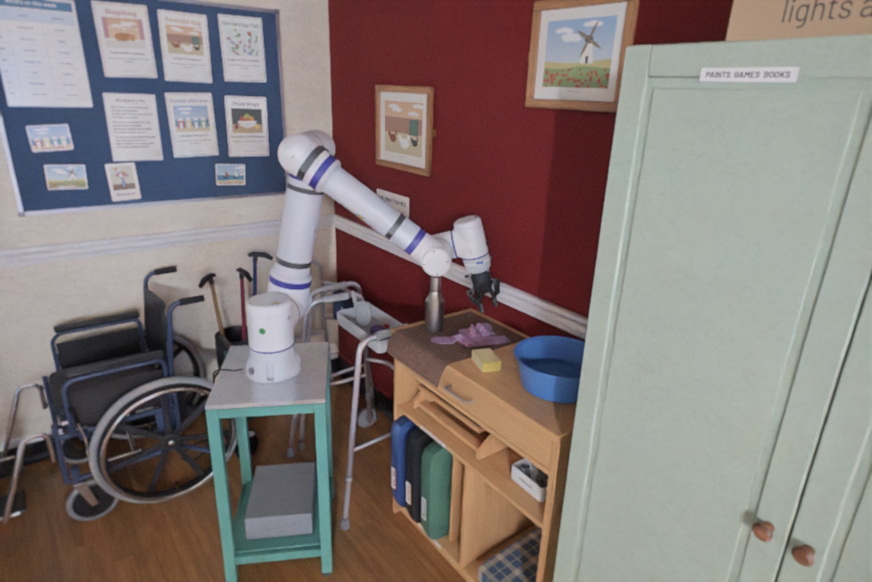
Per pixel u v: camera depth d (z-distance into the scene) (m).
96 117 2.518
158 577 2.159
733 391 1.068
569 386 1.686
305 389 1.970
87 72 2.452
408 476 2.278
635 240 1.179
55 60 2.375
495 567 2.084
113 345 2.728
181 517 2.453
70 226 2.592
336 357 3.692
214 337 3.029
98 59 2.462
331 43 3.039
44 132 2.423
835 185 0.877
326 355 2.221
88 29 2.411
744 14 0.987
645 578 1.324
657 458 1.234
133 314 2.725
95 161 2.564
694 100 1.027
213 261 3.030
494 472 1.937
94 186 2.591
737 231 1.008
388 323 2.649
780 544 1.048
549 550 1.730
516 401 1.734
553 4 1.804
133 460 2.391
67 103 2.441
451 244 1.997
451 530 2.248
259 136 2.968
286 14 2.884
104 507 2.434
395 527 2.435
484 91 2.158
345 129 3.088
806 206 0.913
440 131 2.419
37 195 2.474
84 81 2.454
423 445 2.228
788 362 0.984
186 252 2.933
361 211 1.843
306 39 2.981
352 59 2.895
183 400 2.620
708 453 1.133
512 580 2.030
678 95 1.050
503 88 2.074
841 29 0.889
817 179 0.894
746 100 0.957
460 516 2.256
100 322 2.645
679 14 1.509
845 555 0.964
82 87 2.456
